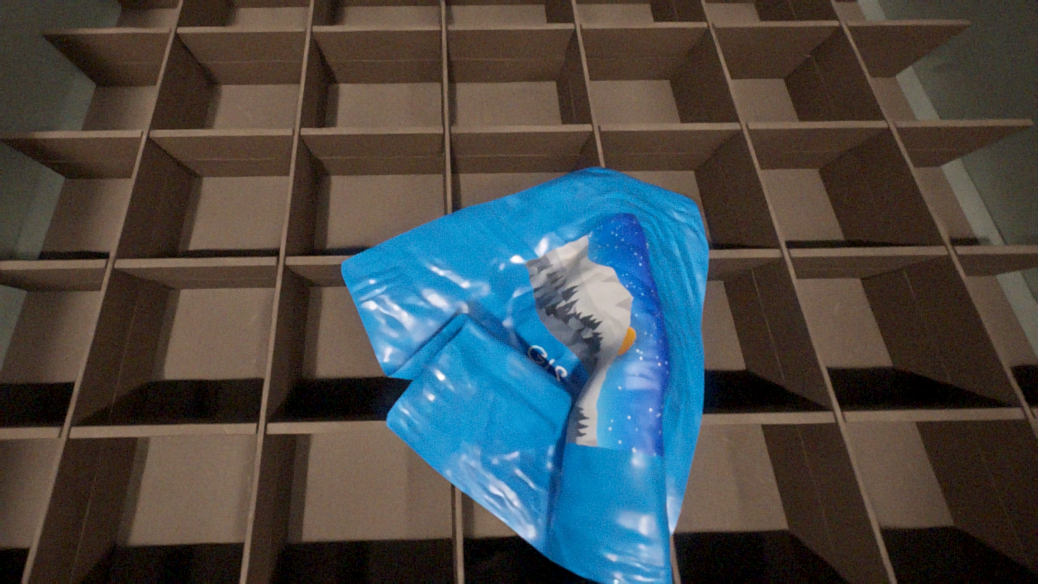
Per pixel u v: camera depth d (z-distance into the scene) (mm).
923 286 381
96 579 333
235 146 418
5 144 444
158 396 395
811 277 431
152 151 407
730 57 494
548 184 382
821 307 428
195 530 357
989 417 315
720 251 361
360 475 373
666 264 338
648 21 564
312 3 461
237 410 391
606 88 524
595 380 284
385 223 458
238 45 463
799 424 347
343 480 371
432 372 301
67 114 513
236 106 512
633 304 285
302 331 404
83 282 397
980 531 344
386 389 398
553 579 346
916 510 365
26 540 354
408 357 327
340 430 310
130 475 372
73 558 312
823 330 419
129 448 371
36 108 479
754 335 394
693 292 348
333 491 368
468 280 344
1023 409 318
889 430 387
